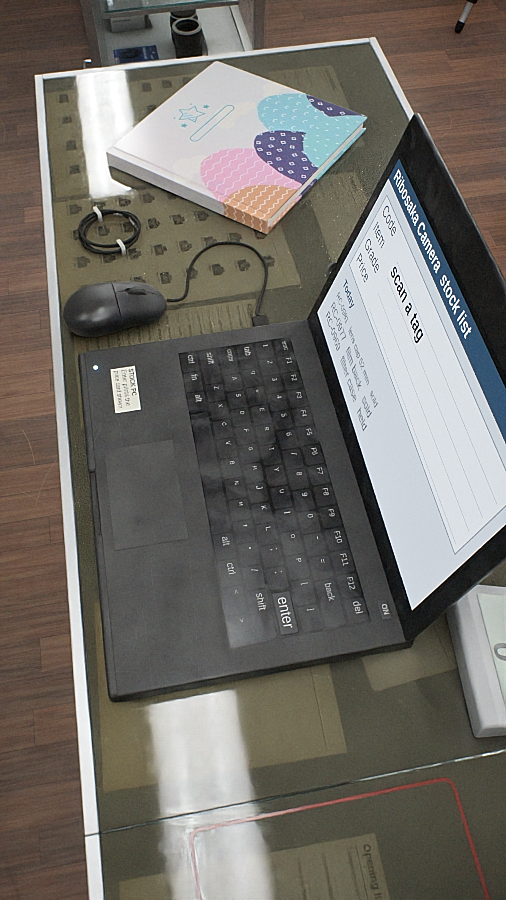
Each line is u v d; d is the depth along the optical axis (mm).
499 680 557
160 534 633
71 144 942
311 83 1008
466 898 509
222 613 597
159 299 771
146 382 719
